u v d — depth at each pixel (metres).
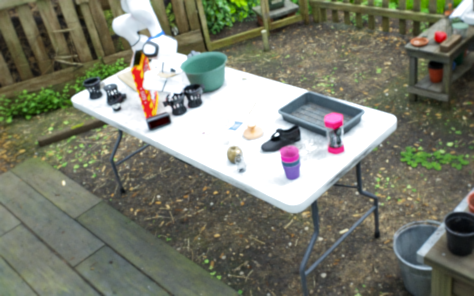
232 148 2.416
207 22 5.725
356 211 3.119
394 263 2.750
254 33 5.426
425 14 4.647
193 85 2.929
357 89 4.284
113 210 3.522
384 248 2.847
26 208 3.711
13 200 3.820
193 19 5.134
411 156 3.455
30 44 4.739
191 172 3.731
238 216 3.261
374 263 2.775
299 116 2.649
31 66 4.854
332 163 2.294
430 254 1.710
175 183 3.657
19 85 4.851
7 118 4.942
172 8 5.041
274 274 2.829
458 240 1.638
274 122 2.651
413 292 2.554
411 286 2.530
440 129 3.646
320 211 3.173
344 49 4.932
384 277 2.689
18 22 4.697
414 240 2.632
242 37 5.402
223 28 5.825
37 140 4.376
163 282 2.915
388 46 4.829
